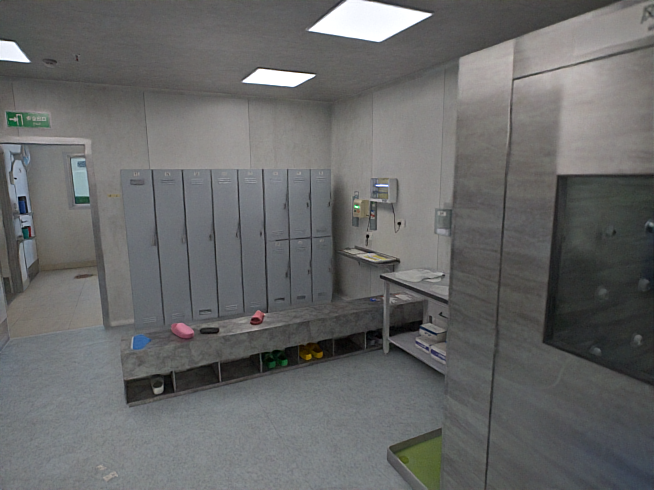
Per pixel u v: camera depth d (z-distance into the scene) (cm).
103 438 273.5
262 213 488.0
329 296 547.0
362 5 236.2
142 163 469.3
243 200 475.4
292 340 359.9
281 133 536.6
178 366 318.8
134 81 426.3
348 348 400.2
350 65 371.1
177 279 456.1
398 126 437.2
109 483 233.3
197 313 471.9
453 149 368.3
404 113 426.3
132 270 434.1
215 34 286.6
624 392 123.6
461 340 183.3
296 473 239.8
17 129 414.1
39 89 417.0
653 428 117.4
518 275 153.9
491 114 158.1
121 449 262.3
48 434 278.2
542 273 144.8
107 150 451.9
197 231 457.7
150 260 440.5
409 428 281.3
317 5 239.1
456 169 177.1
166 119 473.4
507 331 160.6
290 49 322.3
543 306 145.6
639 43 112.0
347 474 238.7
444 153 378.9
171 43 305.3
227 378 343.1
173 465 247.4
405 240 443.4
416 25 272.7
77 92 431.6
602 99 122.1
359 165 515.3
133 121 458.8
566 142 133.0
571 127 131.2
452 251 183.6
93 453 258.7
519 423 159.3
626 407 123.5
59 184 754.5
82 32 280.4
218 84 443.7
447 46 318.2
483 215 165.9
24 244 660.3
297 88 467.7
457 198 178.0
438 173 388.4
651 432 118.0
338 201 573.9
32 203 740.7
